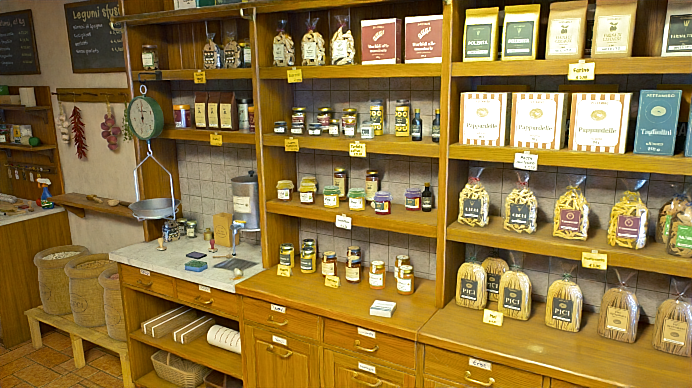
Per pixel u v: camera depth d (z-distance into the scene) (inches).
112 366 130.73
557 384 65.71
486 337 71.84
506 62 68.41
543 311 79.41
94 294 126.80
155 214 102.42
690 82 66.75
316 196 99.24
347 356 82.81
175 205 108.65
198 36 109.32
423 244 91.70
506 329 74.00
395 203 92.94
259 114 91.58
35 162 152.62
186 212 122.81
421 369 75.95
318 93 96.64
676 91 61.18
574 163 66.61
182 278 98.14
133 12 106.64
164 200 110.52
